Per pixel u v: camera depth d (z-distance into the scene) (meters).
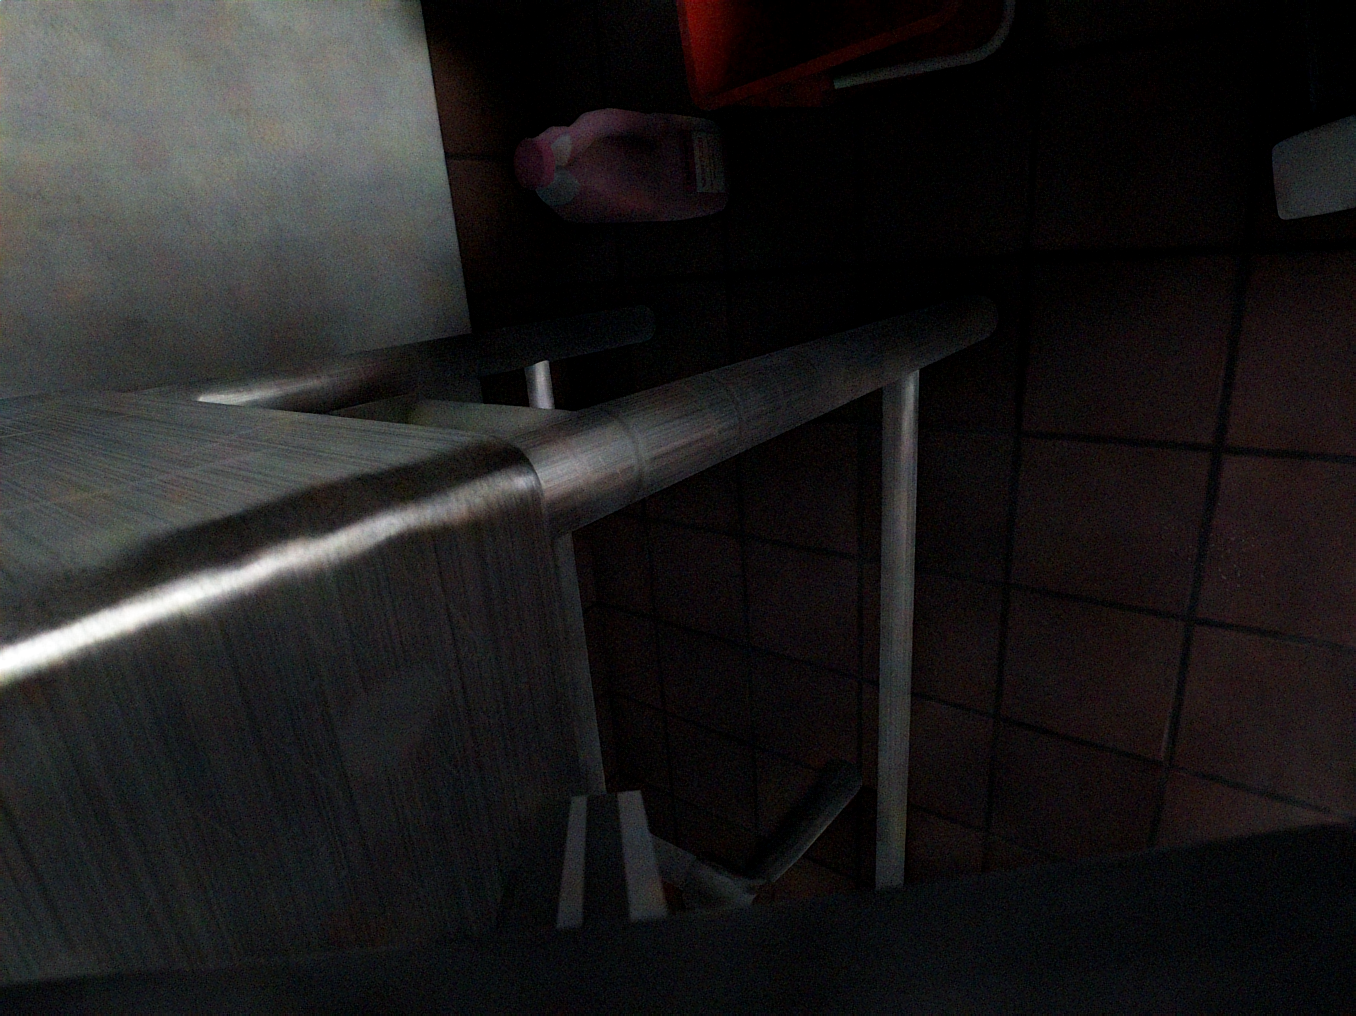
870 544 0.832
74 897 0.132
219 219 0.670
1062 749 0.765
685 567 1.017
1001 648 0.773
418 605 0.186
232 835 0.155
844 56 0.511
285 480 0.182
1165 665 0.678
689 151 0.731
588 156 0.687
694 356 0.901
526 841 0.082
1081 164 0.601
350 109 0.750
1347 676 0.593
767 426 0.349
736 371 0.345
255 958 0.162
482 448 0.209
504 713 0.214
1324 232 0.521
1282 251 0.539
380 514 0.177
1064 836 0.792
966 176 0.657
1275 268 0.545
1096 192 0.601
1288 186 0.428
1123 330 0.619
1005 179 0.639
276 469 0.195
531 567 0.216
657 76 0.815
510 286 0.939
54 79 0.561
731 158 0.791
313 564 0.163
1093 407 0.651
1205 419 0.602
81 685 0.129
